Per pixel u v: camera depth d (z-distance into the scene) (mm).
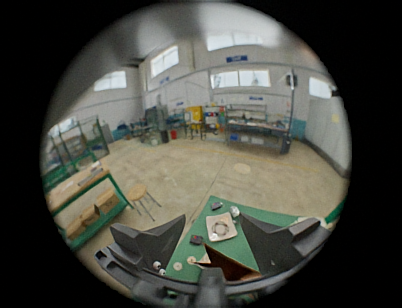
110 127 6432
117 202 1103
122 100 6722
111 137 6744
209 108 5285
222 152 2816
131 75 6423
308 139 2540
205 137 4340
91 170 823
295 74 1864
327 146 1285
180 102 6428
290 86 2383
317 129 1826
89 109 4183
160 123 7091
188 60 4220
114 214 915
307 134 2613
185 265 191
